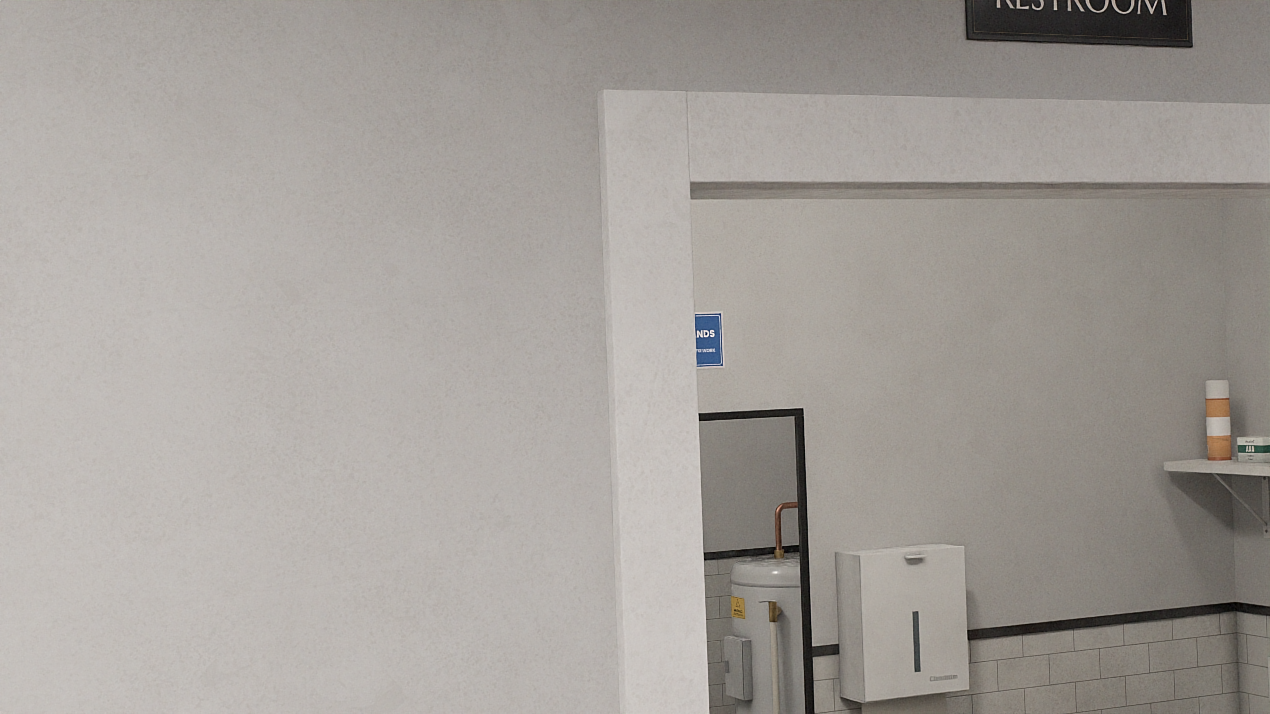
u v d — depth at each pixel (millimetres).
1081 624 5018
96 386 1781
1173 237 5159
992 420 4926
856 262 4776
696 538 1999
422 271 1905
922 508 4841
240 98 1837
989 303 4927
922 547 4761
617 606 1977
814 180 2060
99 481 1781
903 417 4823
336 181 1872
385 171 1892
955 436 4882
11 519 1750
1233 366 5204
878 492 4791
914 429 4835
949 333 4879
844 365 4758
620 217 1970
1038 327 4985
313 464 1860
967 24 2155
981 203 4922
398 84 1898
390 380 1891
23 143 1758
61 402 1768
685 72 2021
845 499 4754
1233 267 5191
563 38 1968
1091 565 5040
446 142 1917
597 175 1980
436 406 1909
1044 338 4992
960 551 4741
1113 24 2232
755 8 2054
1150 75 2257
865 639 4633
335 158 1872
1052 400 4999
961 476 4887
